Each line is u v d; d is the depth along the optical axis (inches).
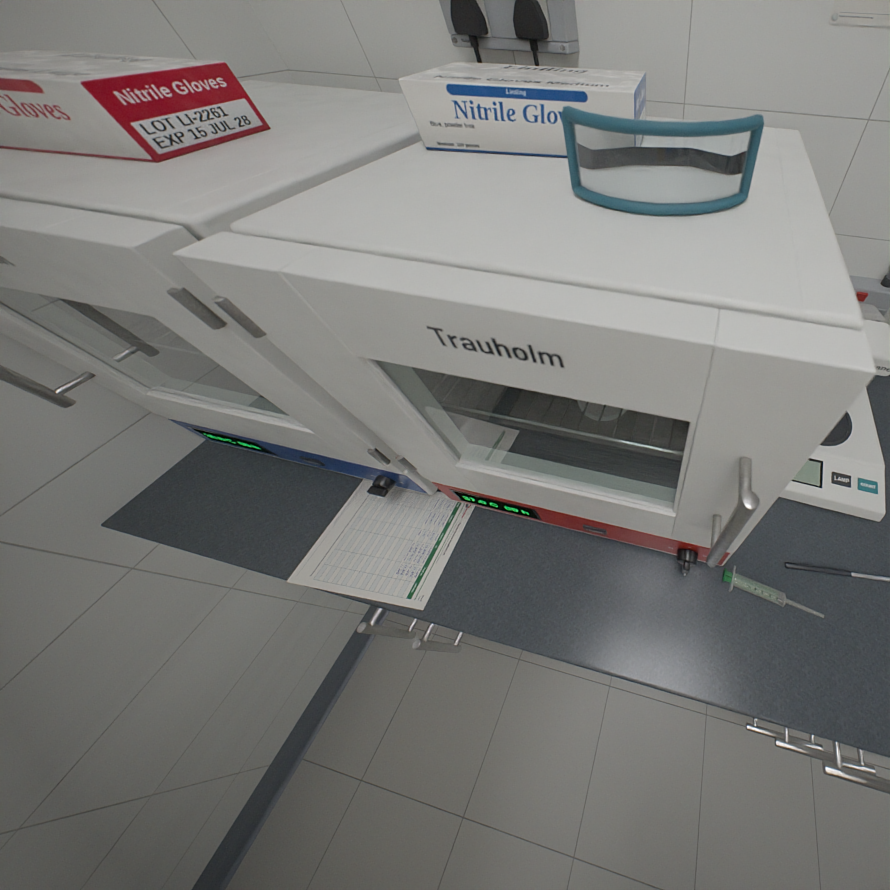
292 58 25.99
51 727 20.83
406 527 21.76
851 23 18.75
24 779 20.19
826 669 17.83
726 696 17.02
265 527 21.55
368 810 34.70
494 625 18.62
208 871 30.30
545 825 34.43
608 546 21.45
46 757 20.83
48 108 12.00
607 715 39.79
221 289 9.82
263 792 33.84
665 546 19.67
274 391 14.74
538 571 20.41
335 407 15.46
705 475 11.96
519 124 13.98
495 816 34.70
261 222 10.15
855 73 20.18
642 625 18.83
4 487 18.11
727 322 7.89
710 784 36.56
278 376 13.48
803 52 19.99
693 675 17.51
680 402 9.15
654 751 38.02
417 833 33.86
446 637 44.07
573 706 40.20
